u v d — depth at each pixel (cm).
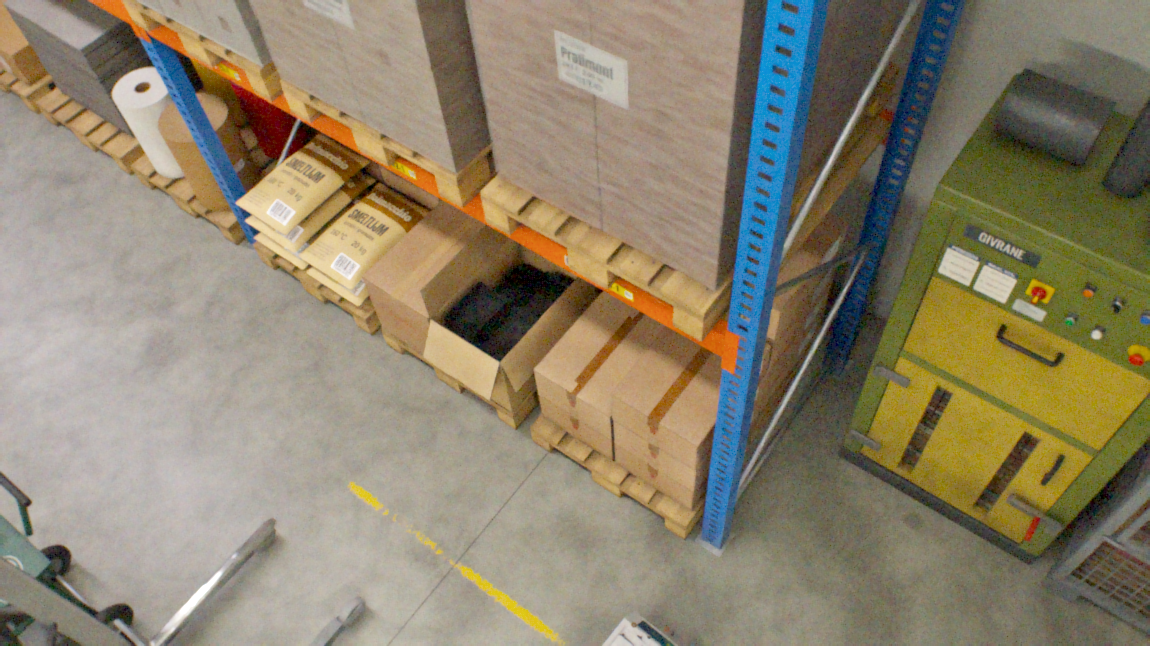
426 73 261.1
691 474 357.7
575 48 224.2
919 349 326.8
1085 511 376.9
